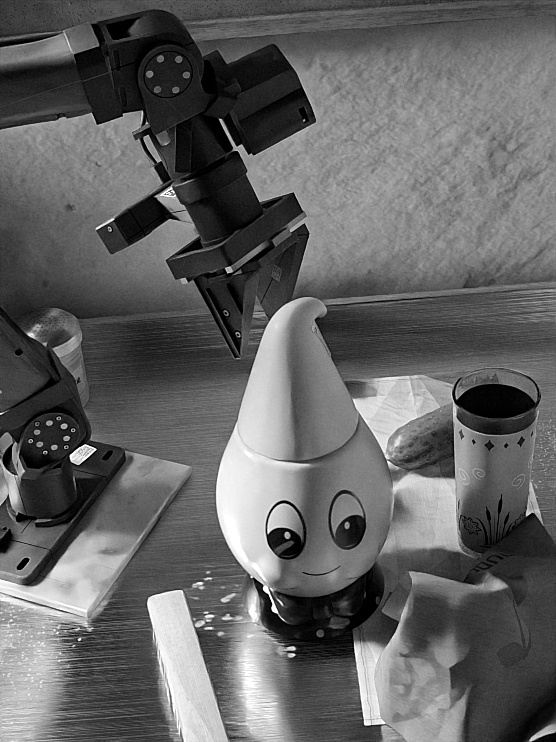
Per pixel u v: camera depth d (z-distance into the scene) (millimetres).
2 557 1191
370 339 1459
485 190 1407
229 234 1076
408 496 1250
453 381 1388
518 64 1324
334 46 1303
